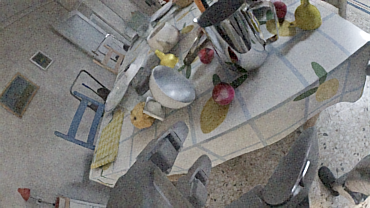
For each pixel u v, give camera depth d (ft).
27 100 3.511
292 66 0.580
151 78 0.816
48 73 4.727
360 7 1.394
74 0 6.547
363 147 1.033
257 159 2.521
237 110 0.701
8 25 2.990
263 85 0.659
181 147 0.485
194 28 1.544
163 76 1.026
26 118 3.289
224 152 0.900
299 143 0.191
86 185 4.138
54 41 5.457
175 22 2.166
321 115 1.948
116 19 15.433
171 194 0.241
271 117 0.634
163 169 0.372
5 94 2.688
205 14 0.720
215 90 0.711
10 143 2.410
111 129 1.682
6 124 2.483
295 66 0.568
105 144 1.604
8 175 1.900
